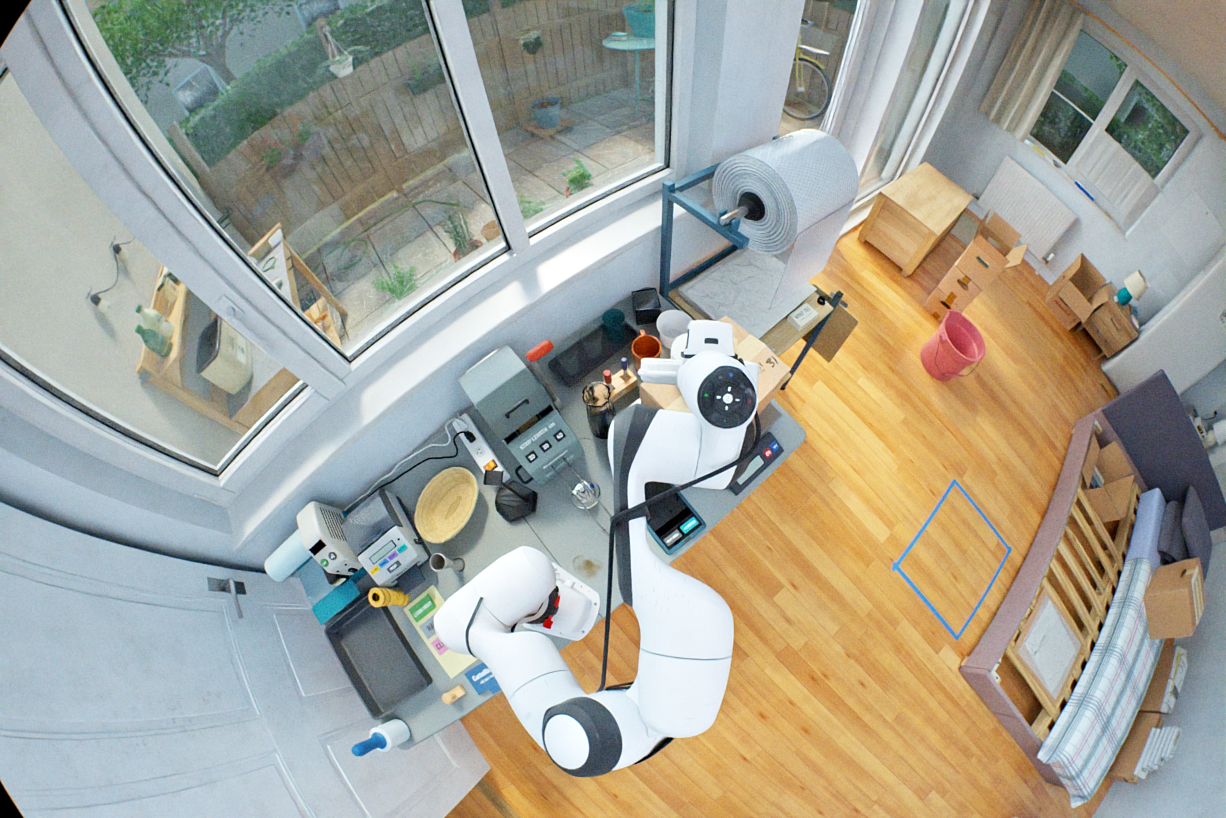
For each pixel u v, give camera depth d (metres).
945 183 2.147
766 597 1.619
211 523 0.691
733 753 1.337
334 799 0.553
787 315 1.348
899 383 2.011
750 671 1.491
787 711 1.403
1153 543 1.063
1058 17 0.773
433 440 1.130
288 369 0.711
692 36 0.742
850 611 1.566
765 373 0.910
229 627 0.635
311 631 0.957
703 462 0.493
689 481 0.465
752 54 0.786
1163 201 0.968
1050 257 2.213
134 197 0.230
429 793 0.884
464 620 0.579
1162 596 0.803
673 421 0.506
